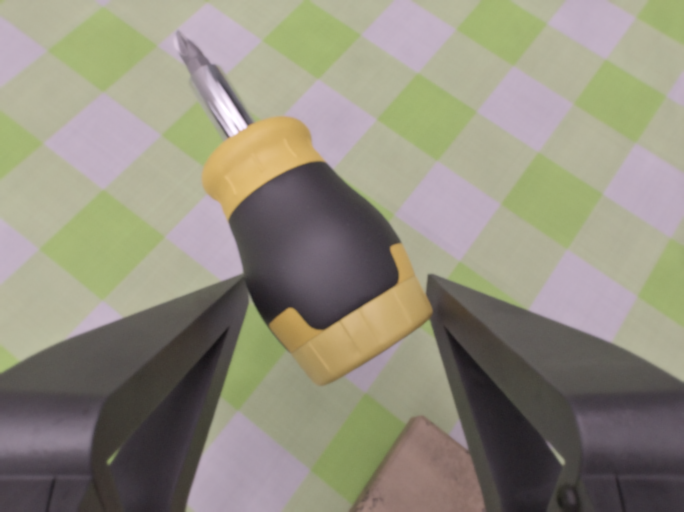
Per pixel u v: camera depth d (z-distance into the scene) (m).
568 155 0.248
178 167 0.230
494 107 0.254
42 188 0.222
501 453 0.106
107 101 0.238
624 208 0.241
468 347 0.113
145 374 0.084
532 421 0.084
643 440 0.070
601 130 0.255
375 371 0.208
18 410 0.071
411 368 0.209
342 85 0.252
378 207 0.232
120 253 0.215
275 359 0.206
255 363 0.205
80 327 0.204
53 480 0.070
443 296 0.129
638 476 0.071
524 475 0.103
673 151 0.254
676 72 0.270
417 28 0.267
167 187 0.227
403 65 0.258
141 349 0.089
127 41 0.250
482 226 0.233
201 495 0.188
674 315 0.226
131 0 0.258
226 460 0.193
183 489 0.105
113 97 0.239
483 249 0.229
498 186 0.240
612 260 0.232
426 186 0.237
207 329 0.113
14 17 0.249
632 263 0.232
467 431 0.117
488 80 0.259
